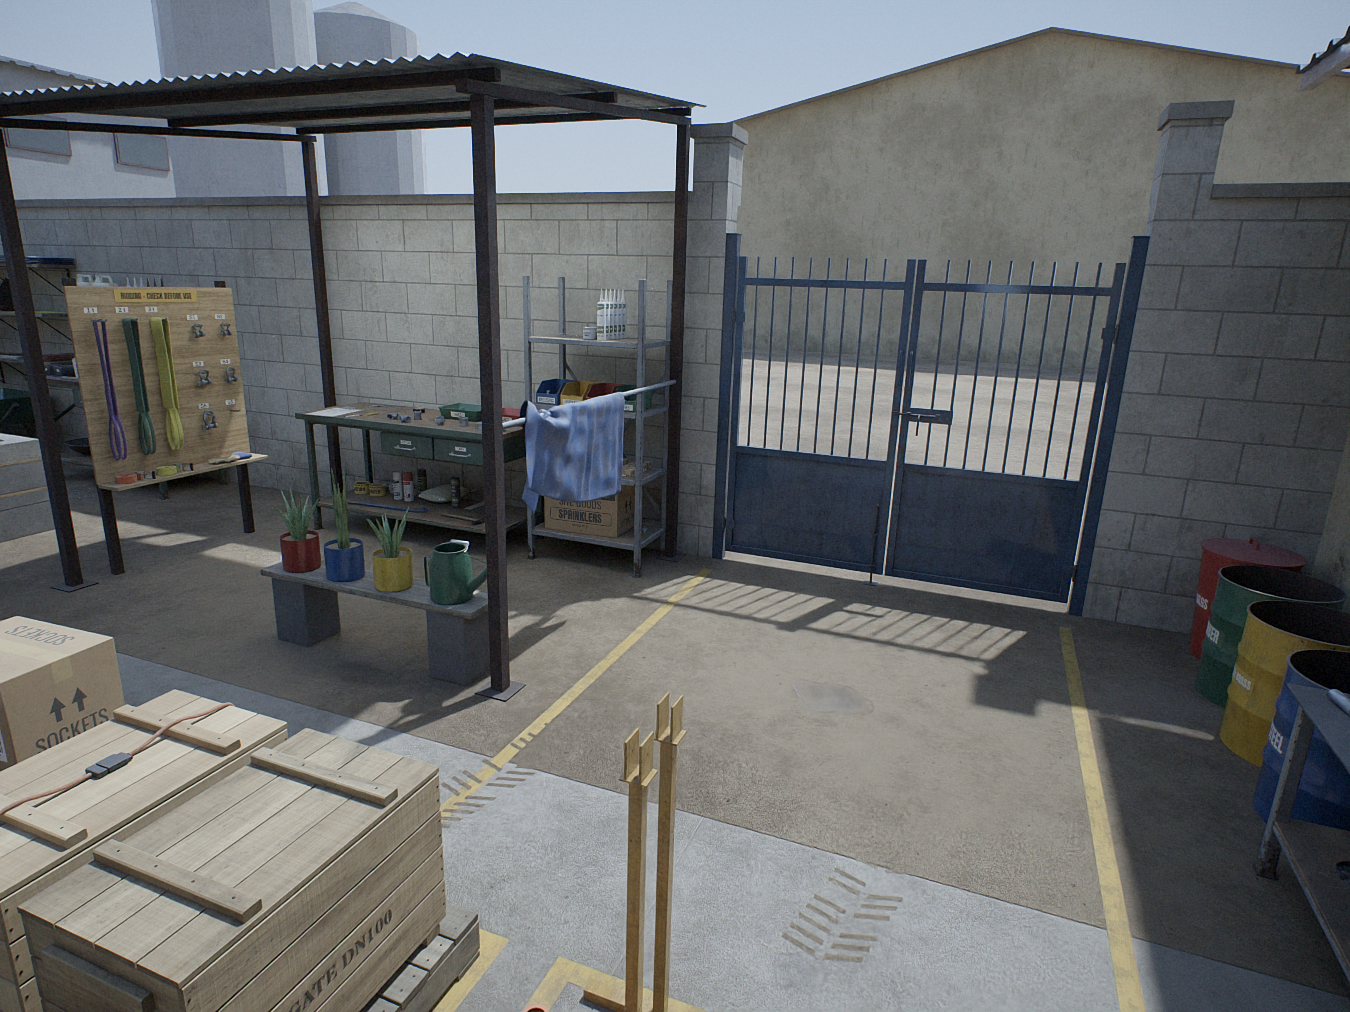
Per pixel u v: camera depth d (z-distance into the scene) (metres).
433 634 3.481
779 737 3.166
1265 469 3.963
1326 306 3.721
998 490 4.492
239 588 4.482
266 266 6.033
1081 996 2.035
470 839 2.534
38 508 5.274
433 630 3.475
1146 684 3.699
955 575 4.695
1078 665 3.868
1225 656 3.476
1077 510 4.348
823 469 4.839
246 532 5.431
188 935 1.399
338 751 1.953
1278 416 3.891
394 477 5.577
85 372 4.307
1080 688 3.639
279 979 1.510
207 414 4.974
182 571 4.708
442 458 5.000
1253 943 2.221
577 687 3.504
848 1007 1.983
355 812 1.733
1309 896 2.146
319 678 3.513
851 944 2.174
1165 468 4.125
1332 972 2.133
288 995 1.538
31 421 7.137
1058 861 2.519
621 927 2.207
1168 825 2.709
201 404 4.962
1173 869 2.500
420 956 1.928
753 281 4.709
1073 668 3.833
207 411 4.959
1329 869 2.229
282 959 1.511
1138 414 4.112
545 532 5.010
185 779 1.827
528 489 3.640
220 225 6.106
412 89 3.507
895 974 2.083
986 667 3.817
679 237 4.663
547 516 5.055
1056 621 4.386
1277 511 3.986
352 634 3.953
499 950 2.117
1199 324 3.922
